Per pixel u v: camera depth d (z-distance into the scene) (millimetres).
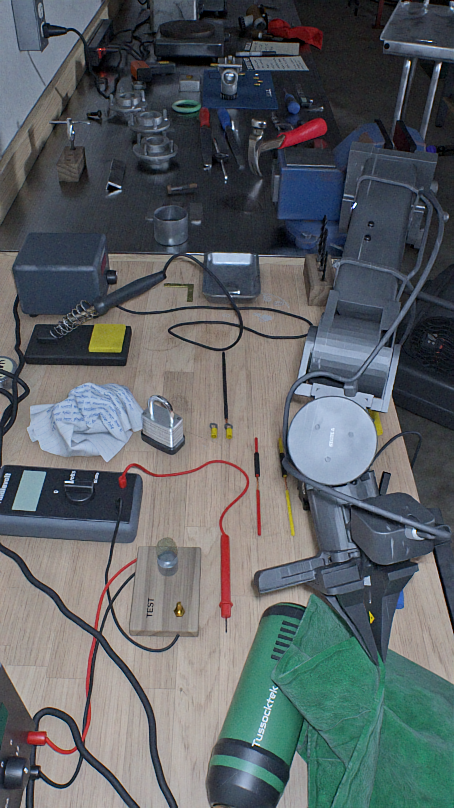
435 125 4117
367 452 432
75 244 991
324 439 437
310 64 2040
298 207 1185
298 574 498
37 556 703
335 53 5273
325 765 535
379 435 848
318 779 528
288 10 2594
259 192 1355
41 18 1348
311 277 1048
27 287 968
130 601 667
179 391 901
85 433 826
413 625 654
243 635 643
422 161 603
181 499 765
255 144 1334
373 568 497
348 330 497
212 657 626
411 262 2870
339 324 501
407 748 509
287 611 593
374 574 512
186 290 1082
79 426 798
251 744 507
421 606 670
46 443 814
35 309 997
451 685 601
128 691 599
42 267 946
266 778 493
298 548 719
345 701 521
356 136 1149
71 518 693
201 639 639
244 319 1026
